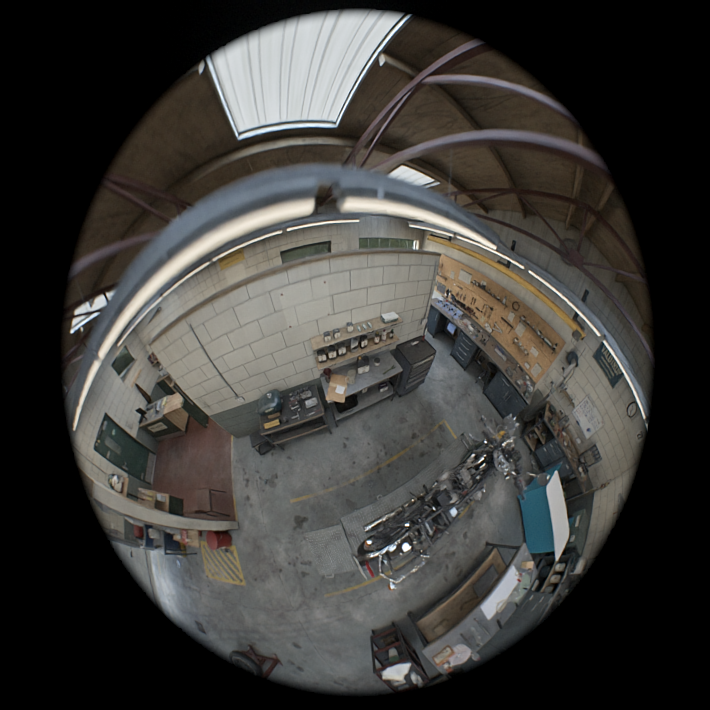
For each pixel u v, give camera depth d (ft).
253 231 7.370
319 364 6.237
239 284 3.401
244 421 6.788
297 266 4.083
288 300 4.595
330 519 4.966
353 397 8.840
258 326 4.543
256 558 2.562
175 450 4.741
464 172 3.191
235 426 6.663
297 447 7.563
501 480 4.688
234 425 6.582
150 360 5.114
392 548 1.909
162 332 2.176
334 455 7.397
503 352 8.376
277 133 1.447
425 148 1.171
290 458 7.059
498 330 8.767
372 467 6.927
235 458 6.325
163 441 4.531
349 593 2.085
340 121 1.584
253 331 4.537
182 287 5.919
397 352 8.514
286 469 6.581
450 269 11.903
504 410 7.247
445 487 3.042
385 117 1.222
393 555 1.765
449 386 10.206
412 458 7.083
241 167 2.086
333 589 2.209
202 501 2.869
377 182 1.123
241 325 4.166
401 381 8.852
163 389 6.681
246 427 7.148
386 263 5.323
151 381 5.078
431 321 13.750
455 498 3.025
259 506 4.768
